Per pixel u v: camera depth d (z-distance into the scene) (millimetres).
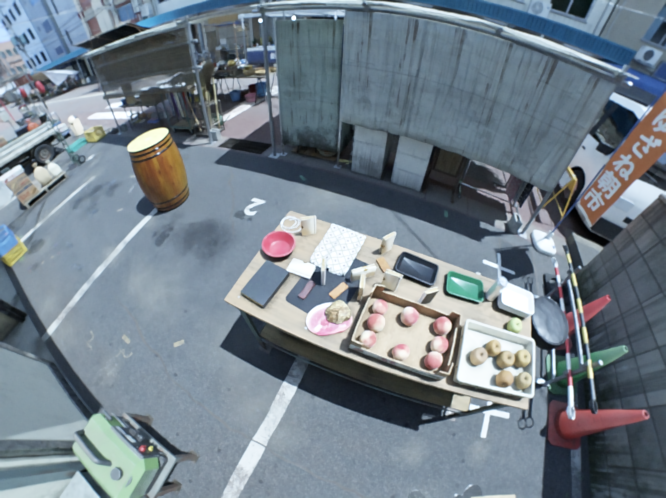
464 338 1015
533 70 1410
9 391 779
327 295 1240
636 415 771
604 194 1540
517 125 1824
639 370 1004
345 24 1820
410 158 2782
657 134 1001
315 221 1422
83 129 5236
